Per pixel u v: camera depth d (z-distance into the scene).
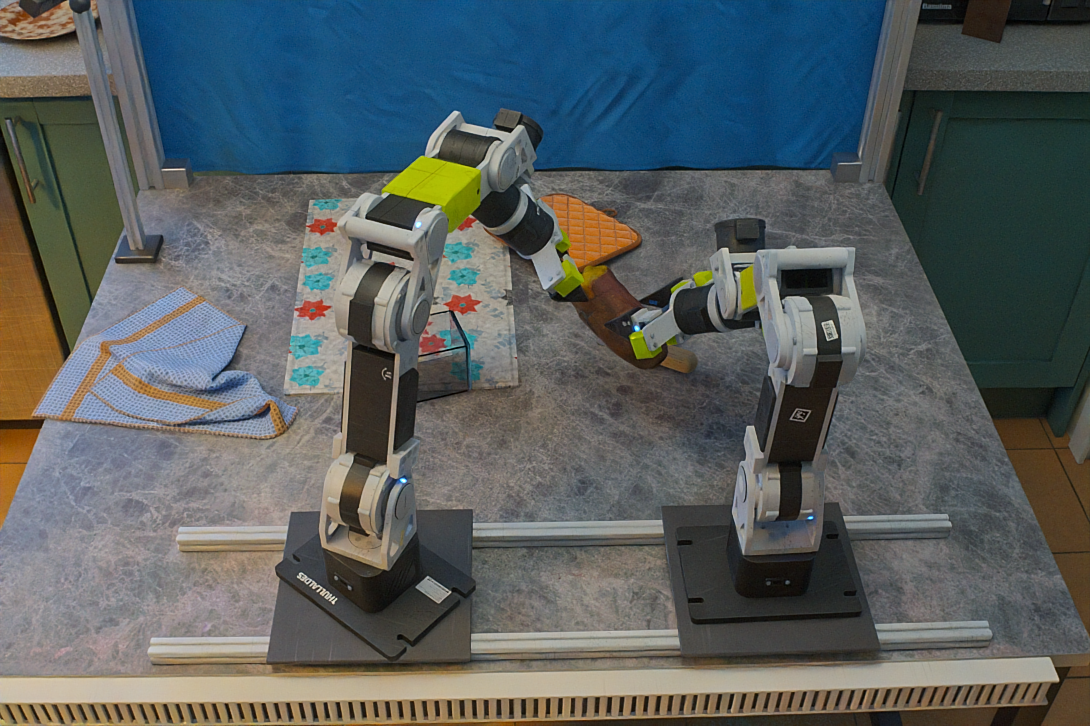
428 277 1.093
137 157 1.863
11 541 1.341
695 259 1.769
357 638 1.215
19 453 2.575
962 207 2.243
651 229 1.828
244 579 1.305
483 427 1.492
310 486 1.413
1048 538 2.416
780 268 1.069
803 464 1.174
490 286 1.707
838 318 1.030
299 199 1.883
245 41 1.791
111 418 1.493
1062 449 2.614
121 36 1.731
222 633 1.250
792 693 1.218
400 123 1.897
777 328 1.046
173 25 1.777
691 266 1.756
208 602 1.280
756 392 1.546
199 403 1.512
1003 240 2.295
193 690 1.199
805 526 1.236
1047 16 2.123
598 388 1.550
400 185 1.122
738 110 1.899
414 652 1.203
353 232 1.068
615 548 1.345
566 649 1.220
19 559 1.321
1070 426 2.640
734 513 1.248
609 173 1.950
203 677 1.211
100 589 1.291
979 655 1.236
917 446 1.473
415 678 1.214
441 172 1.146
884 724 1.834
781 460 1.165
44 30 2.077
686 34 1.817
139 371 1.527
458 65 1.831
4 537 1.346
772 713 1.234
